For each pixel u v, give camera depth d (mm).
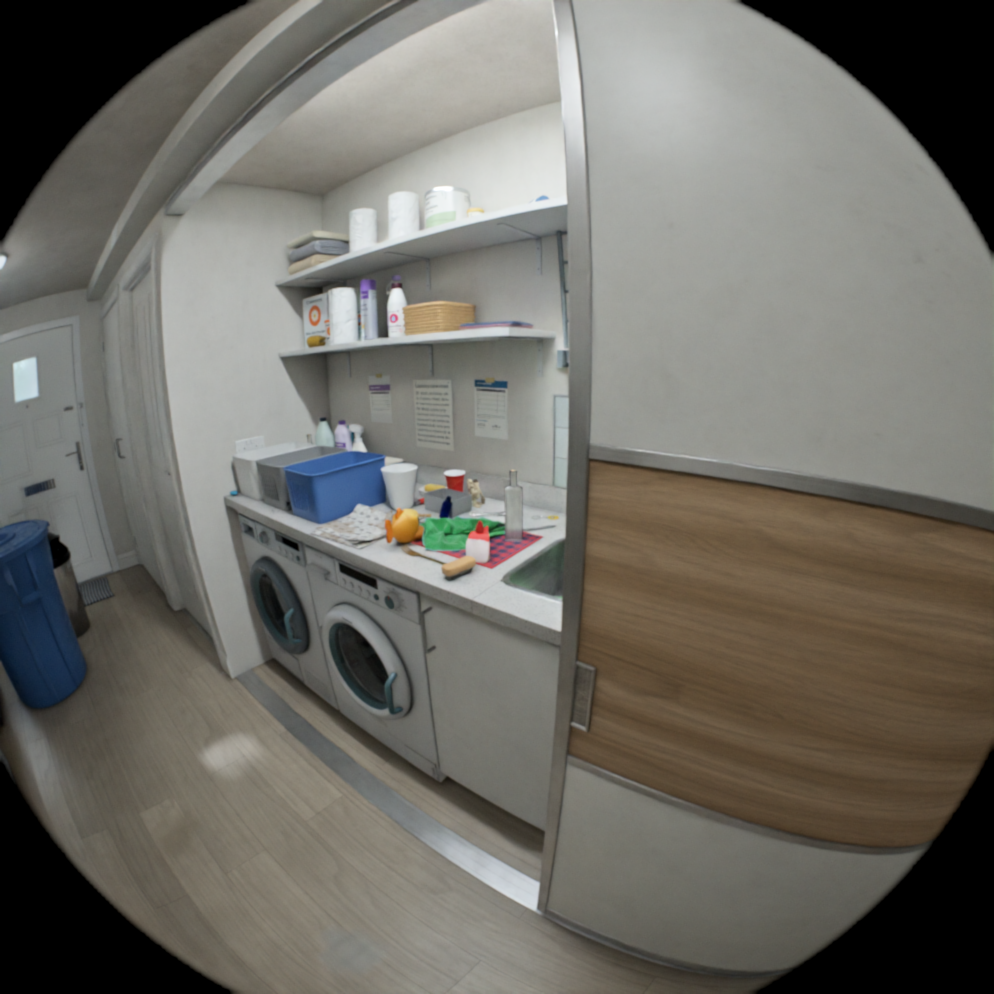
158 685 1864
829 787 467
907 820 374
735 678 534
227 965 635
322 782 1462
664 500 541
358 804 1381
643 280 482
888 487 375
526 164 1292
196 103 790
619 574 605
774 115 322
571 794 780
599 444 571
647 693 623
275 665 2129
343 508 1576
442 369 1741
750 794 550
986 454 288
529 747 1119
